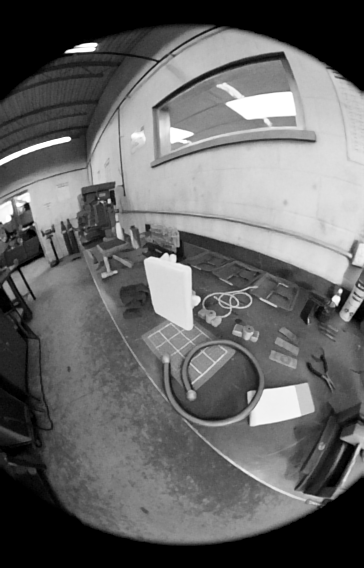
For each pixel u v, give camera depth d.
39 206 2.799
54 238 3.576
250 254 0.793
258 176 0.567
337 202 0.346
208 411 0.259
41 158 2.066
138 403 0.906
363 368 0.213
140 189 1.430
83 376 1.044
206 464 0.505
